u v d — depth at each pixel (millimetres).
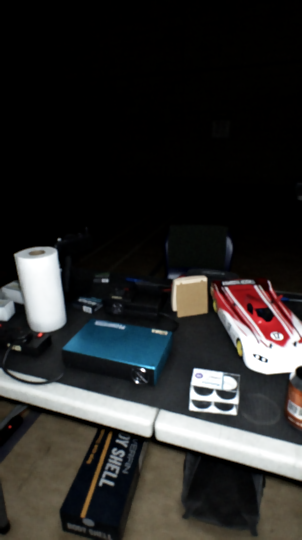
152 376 688
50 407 704
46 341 833
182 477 1264
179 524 1111
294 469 546
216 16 7111
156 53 7754
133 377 707
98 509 1063
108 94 8473
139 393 689
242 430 600
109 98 8502
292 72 7035
